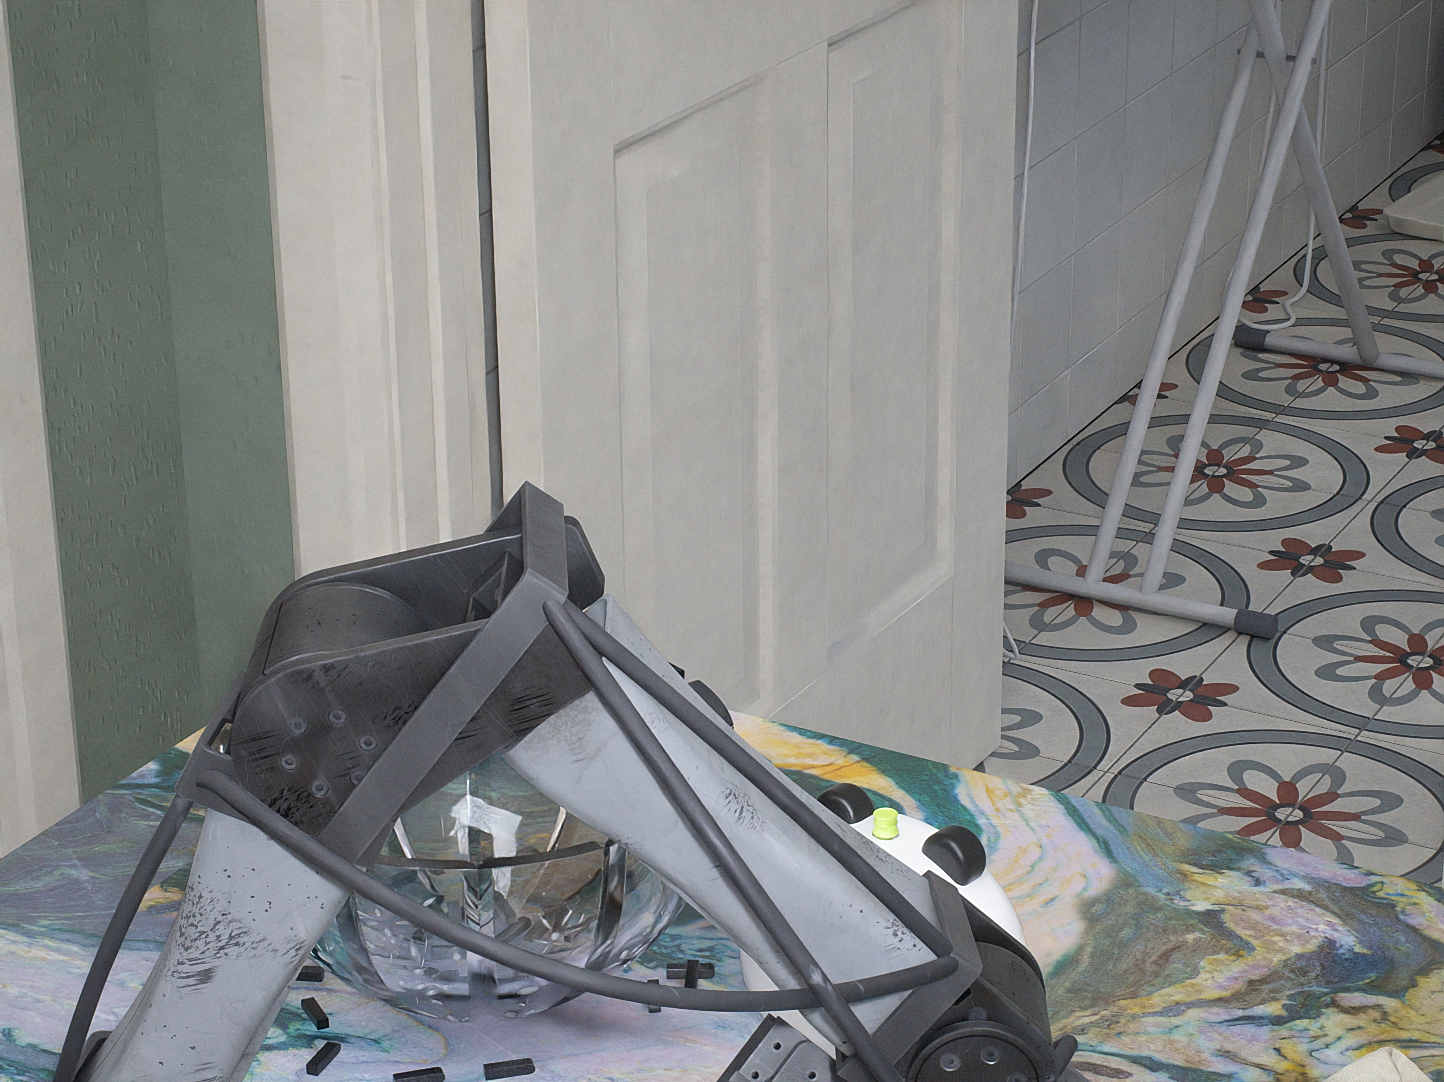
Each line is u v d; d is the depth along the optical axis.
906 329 3.358
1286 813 3.613
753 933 1.204
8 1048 1.711
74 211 2.668
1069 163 4.346
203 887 1.195
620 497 2.953
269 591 2.855
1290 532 4.250
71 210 2.664
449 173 2.695
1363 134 5.323
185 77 2.704
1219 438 4.520
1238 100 4.177
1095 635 3.996
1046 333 4.385
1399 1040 1.704
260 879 1.193
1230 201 4.873
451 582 1.218
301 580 1.223
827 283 3.195
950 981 1.204
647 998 1.093
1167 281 4.719
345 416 2.726
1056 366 4.435
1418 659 3.932
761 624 3.238
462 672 1.148
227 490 2.837
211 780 1.165
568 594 1.220
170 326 2.800
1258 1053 1.694
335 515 2.767
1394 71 5.395
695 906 1.215
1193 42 4.635
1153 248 4.651
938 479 3.500
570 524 1.210
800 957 1.121
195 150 2.725
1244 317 4.918
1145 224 4.609
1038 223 4.297
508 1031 1.719
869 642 3.416
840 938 1.205
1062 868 1.859
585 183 2.806
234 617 2.884
